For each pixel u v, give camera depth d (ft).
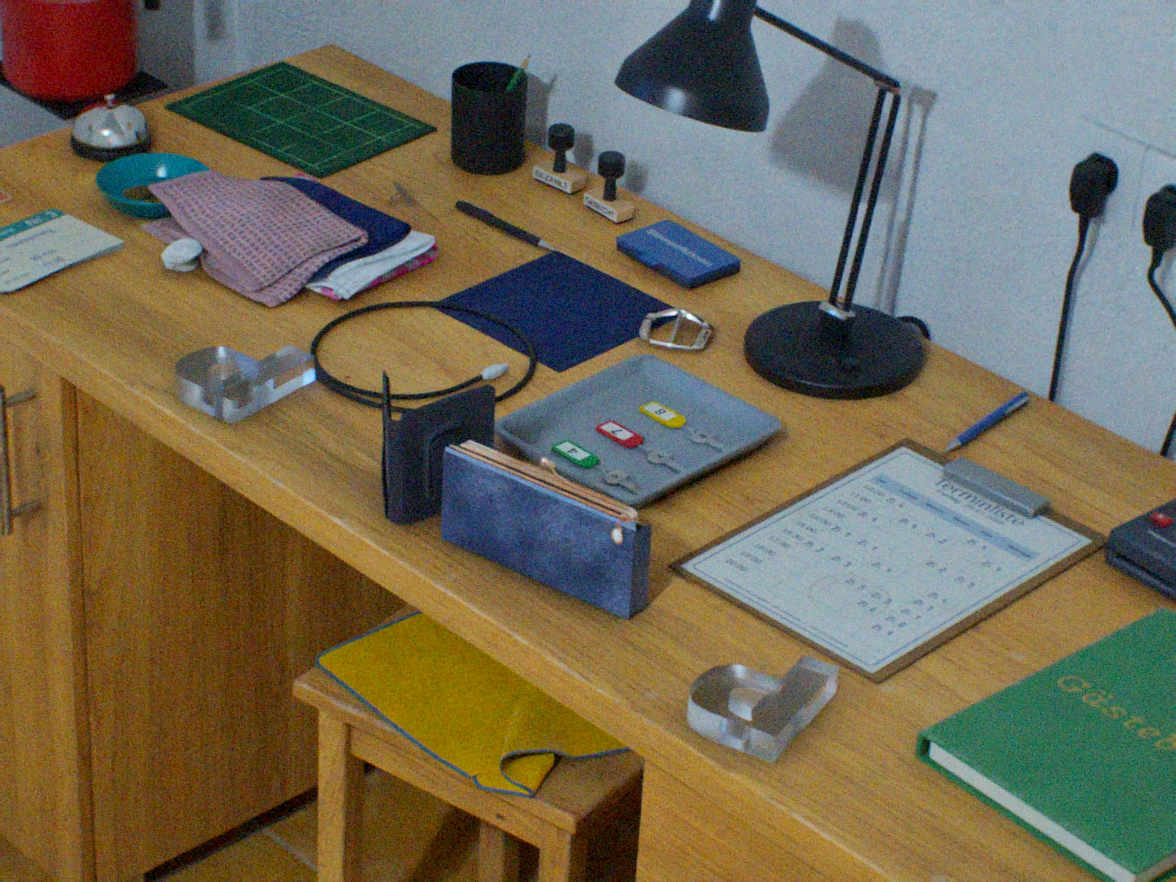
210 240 9.983
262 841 11.344
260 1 11.897
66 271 9.877
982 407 9.386
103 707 10.405
